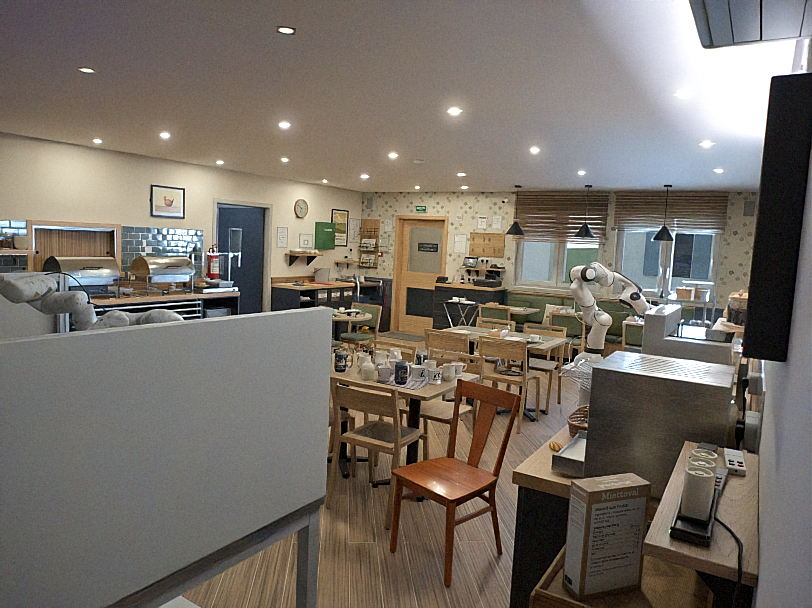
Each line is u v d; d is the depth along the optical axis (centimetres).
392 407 328.4
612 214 849.6
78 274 577.8
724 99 320.8
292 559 297.2
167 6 227.3
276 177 887.0
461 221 976.7
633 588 145.3
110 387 122.8
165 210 726.5
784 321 86.4
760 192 87.1
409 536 326.7
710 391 166.3
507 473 424.8
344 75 313.2
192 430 141.7
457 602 268.2
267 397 162.1
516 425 540.4
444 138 487.3
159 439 134.1
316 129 475.1
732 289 775.1
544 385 703.7
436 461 319.8
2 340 107.3
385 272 1062.3
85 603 122.4
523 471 195.9
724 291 780.1
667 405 172.5
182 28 251.5
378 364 403.6
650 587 147.1
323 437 184.6
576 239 870.8
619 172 639.4
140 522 131.9
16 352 106.6
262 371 159.6
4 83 365.1
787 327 86.3
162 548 137.5
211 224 790.9
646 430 176.0
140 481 130.9
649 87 305.9
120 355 124.1
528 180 761.4
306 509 181.9
